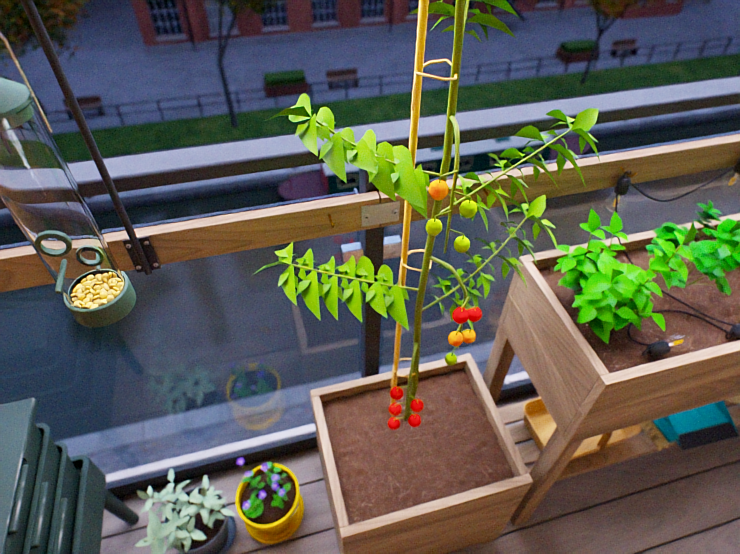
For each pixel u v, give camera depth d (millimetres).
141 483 1475
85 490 1137
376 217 926
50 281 834
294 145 830
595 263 999
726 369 1009
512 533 1452
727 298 1090
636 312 972
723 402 1538
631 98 962
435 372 1346
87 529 1110
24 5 547
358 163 616
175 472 1484
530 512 1405
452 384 1334
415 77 614
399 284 857
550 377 1085
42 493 962
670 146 1033
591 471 1581
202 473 1533
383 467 1179
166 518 1323
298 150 820
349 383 1291
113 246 819
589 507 1519
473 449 1207
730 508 1511
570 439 1054
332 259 846
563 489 1541
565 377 1026
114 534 1434
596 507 1506
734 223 893
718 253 951
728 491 1545
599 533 1456
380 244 1024
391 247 1056
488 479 1160
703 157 1061
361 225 932
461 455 1198
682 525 1475
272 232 888
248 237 881
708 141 1049
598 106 938
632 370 918
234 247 889
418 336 979
